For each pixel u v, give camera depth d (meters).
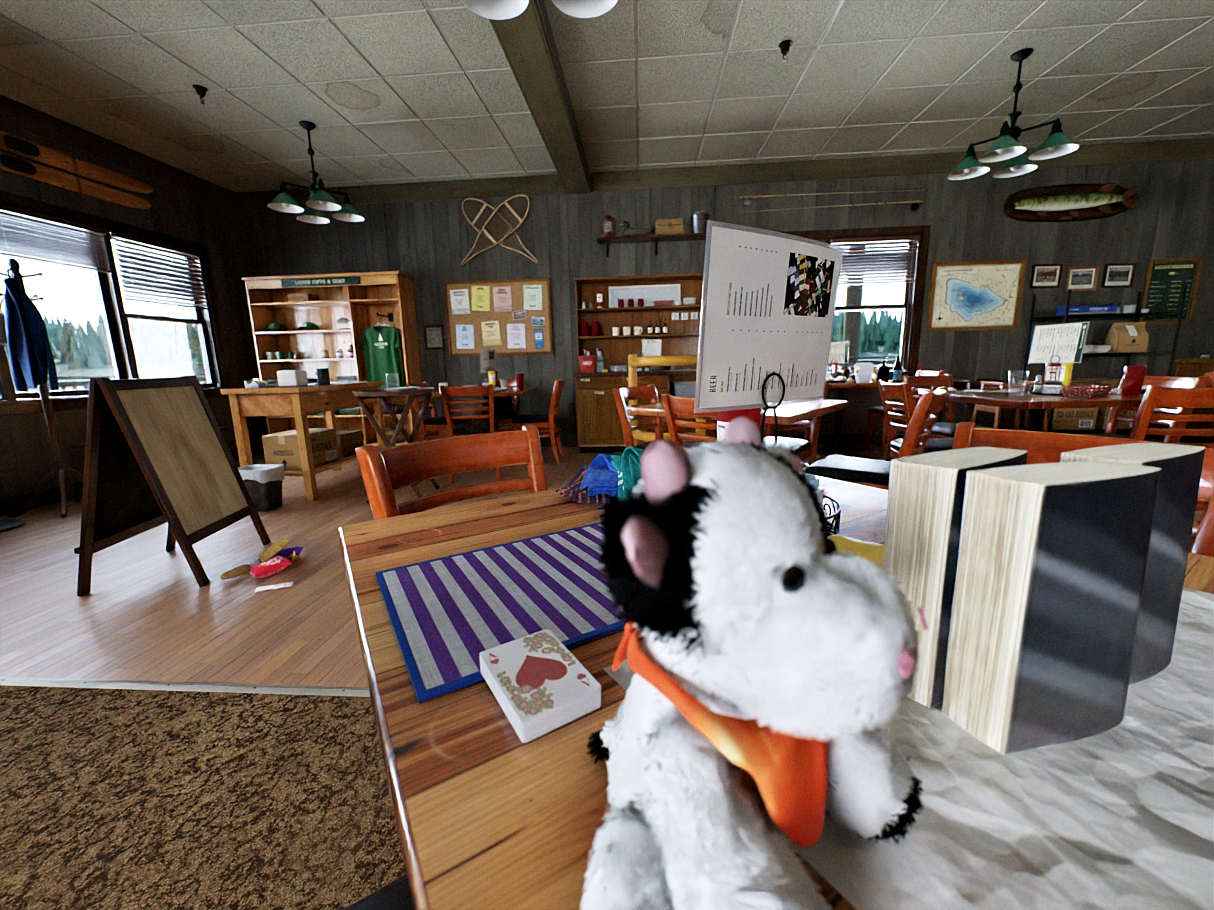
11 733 1.372
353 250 5.623
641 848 0.202
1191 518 0.363
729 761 0.207
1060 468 0.309
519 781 0.292
